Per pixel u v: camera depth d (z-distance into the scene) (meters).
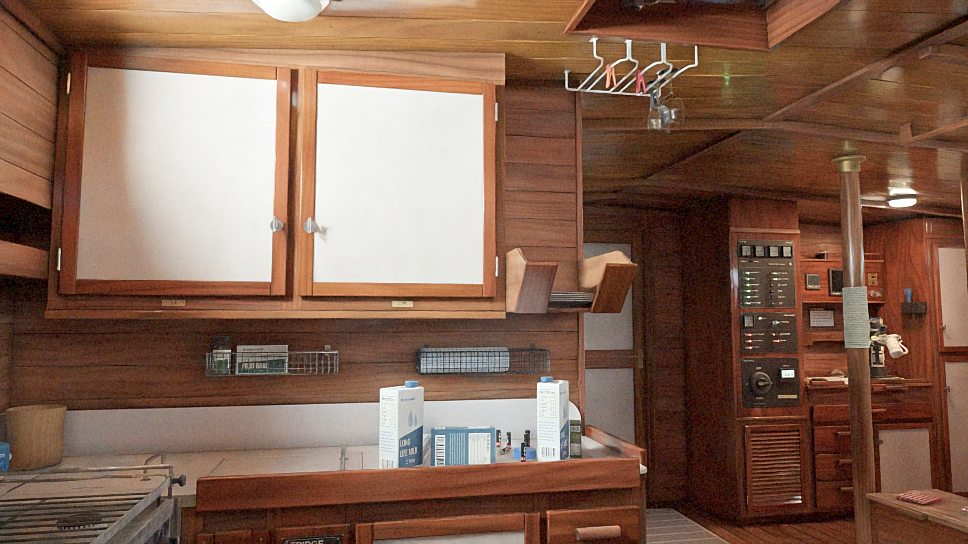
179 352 1.764
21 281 1.678
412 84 1.723
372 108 1.701
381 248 1.675
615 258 1.716
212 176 1.604
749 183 3.817
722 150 3.174
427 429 1.823
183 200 1.586
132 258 1.551
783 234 4.165
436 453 1.496
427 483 1.397
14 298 1.689
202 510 1.302
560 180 2.032
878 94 2.369
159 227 1.569
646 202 4.512
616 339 4.565
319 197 1.654
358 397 1.851
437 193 1.718
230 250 1.599
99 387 1.717
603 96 2.249
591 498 1.492
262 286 1.602
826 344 4.866
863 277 3.111
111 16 1.450
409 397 1.477
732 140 2.953
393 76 1.714
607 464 1.483
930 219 4.409
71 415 1.685
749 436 3.975
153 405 1.740
